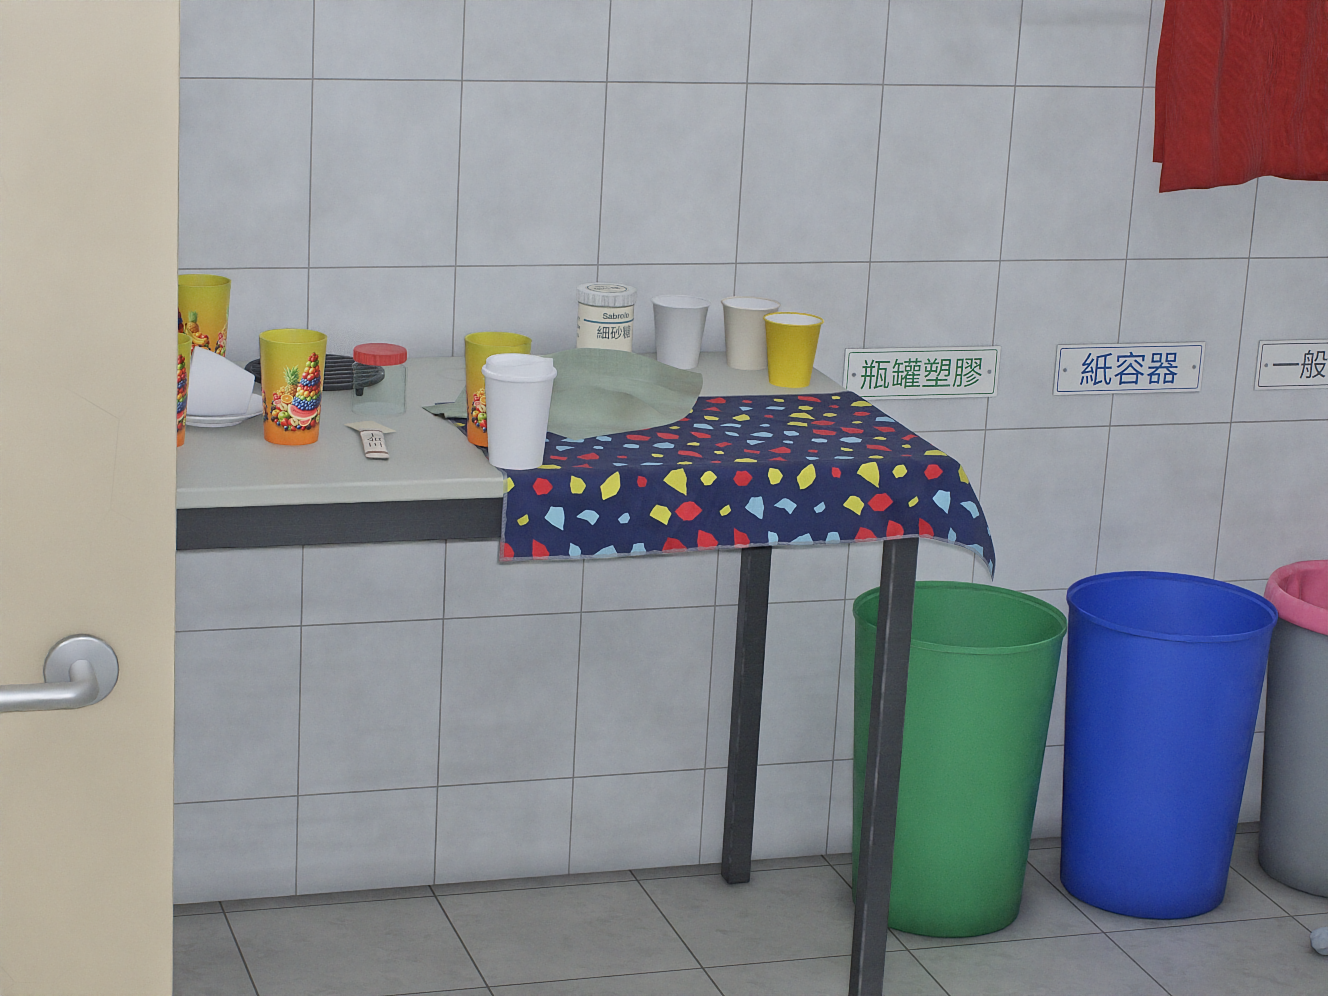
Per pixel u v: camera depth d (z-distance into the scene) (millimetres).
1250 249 4281
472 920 4053
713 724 4230
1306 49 4118
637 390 3765
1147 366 4281
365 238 3870
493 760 4139
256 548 3944
